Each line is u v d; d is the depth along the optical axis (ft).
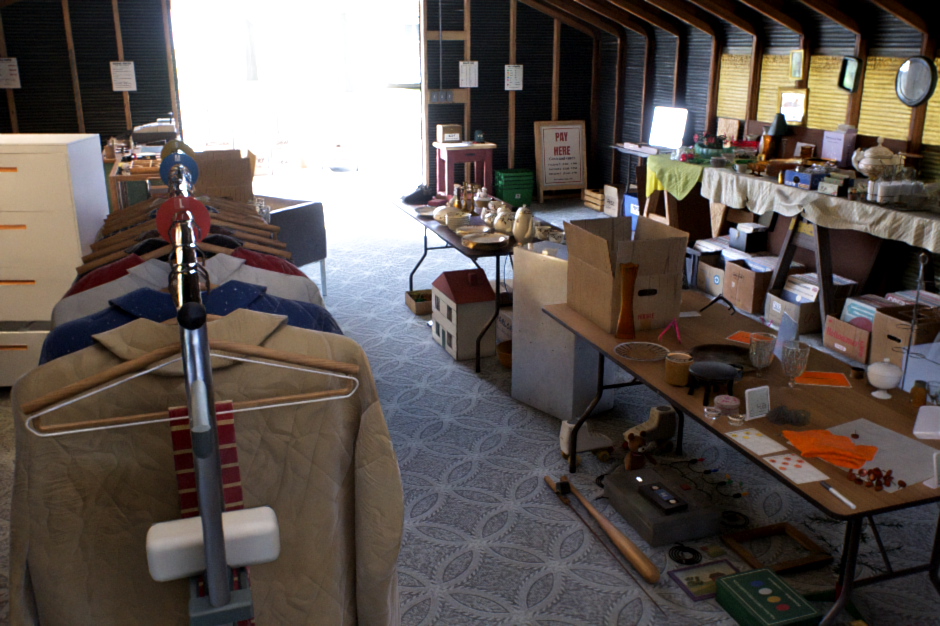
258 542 2.878
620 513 11.335
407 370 16.418
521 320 14.569
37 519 3.953
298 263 20.080
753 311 19.867
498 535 10.917
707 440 13.532
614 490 11.438
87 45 27.849
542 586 9.893
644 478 11.605
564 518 11.309
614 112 32.094
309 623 4.557
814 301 18.353
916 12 18.246
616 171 32.686
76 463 3.967
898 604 9.579
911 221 15.852
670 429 13.088
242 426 4.165
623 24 28.948
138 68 28.525
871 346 16.515
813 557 10.328
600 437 12.768
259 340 4.074
